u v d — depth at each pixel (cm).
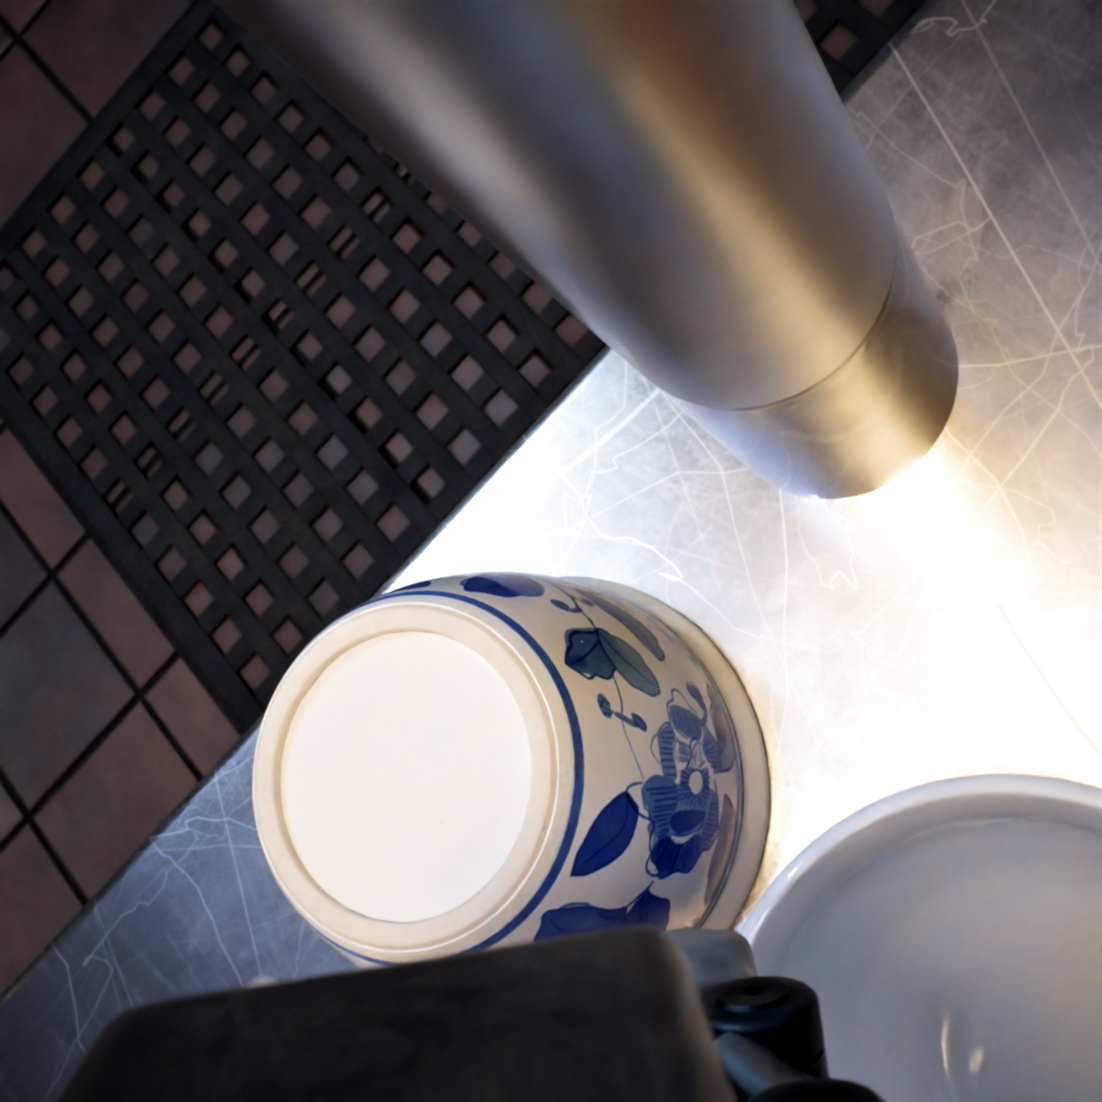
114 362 156.0
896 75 34.1
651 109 17.3
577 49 15.8
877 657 32.0
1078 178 32.2
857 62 132.4
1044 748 30.5
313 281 149.8
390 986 8.2
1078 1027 28.8
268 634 143.7
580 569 34.8
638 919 28.5
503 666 26.8
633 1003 7.5
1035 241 32.3
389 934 26.7
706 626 33.5
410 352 143.4
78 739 150.0
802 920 25.1
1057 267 32.1
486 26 14.9
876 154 33.9
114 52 163.7
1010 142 32.9
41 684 152.8
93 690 150.4
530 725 26.5
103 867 146.4
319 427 145.6
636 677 28.6
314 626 142.0
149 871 37.5
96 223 159.8
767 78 18.9
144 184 159.5
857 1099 13.7
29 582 155.5
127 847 145.8
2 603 156.3
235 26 157.7
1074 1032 28.8
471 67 15.4
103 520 152.8
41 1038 37.8
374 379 144.3
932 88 33.7
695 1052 7.0
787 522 33.2
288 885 27.6
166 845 37.4
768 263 21.7
